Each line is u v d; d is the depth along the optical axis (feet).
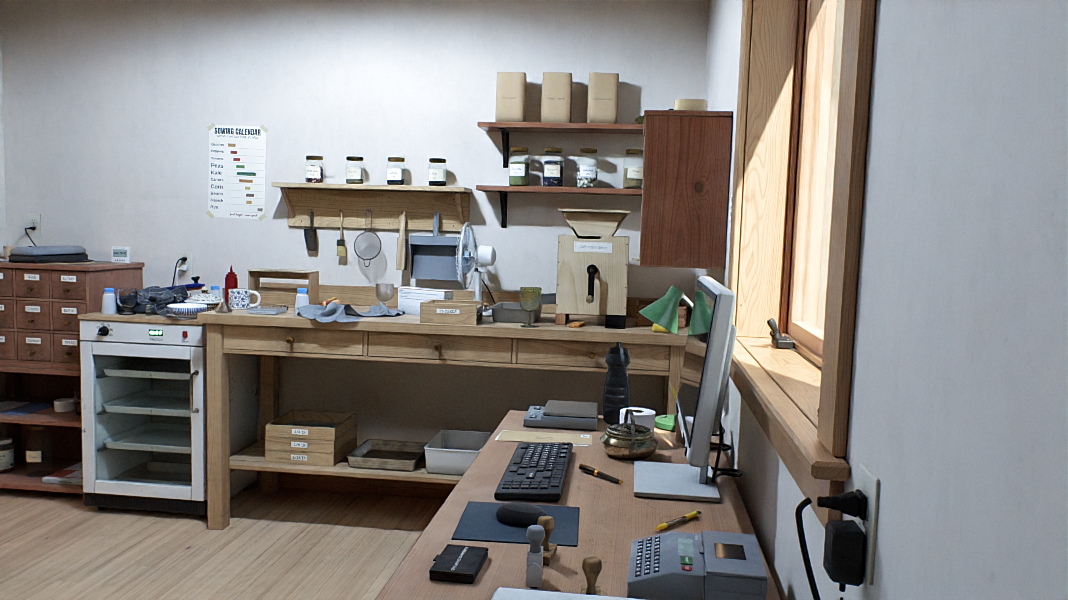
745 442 6.172
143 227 13.082
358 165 12.575
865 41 3.143
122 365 12.260
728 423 7.287
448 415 12.751
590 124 11.528
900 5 2.839
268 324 10.857
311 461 11.458
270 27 12.551
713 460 6.592
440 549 4.618
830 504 2.958
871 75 3.159
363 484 12.951
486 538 4.776
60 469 12.978
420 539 4.755
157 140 12.927
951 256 2.283
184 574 9.858
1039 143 1.805
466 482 5.833
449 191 11.956
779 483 4.721
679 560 4.135
